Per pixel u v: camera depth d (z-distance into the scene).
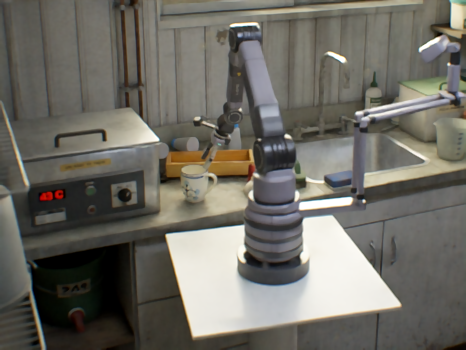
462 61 3.402
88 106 2.732
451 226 2.797
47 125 2.367
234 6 2.971
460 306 2.943
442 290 2.875
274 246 1.954
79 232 2.195
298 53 3.034
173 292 2.372
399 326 2.835
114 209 2.235
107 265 2.719
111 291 2.636
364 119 1.933
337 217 2.561
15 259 1.652
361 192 1.994
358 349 2.780
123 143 2.216
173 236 2.229
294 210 1.959
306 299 1.906
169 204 2.386
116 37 2.699
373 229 2.642
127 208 2.252
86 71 2.692
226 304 1.880
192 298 1.905
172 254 2.124
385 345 2.833
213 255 2.121
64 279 2.348
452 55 1.981
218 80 2.921
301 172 2.532
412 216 2.701
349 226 2.594
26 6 2.541
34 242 2.133
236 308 1.863
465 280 2.912
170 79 2.836
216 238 2.220
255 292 1.935
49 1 2.568
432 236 2.771
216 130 2.289
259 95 1.979
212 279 1.995
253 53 2.037
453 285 2.892
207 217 2.313
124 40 2.671
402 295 2.794
